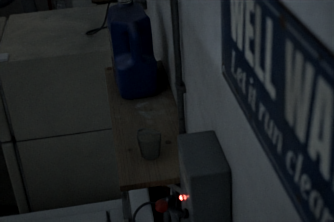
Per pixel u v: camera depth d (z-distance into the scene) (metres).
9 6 4.509
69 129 2.307
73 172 2.419
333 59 0.460
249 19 0.701
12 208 3.400
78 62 2.162
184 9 1.241
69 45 2.209
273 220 0.732
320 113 0.505
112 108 1.639
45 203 2.480
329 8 0.463
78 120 2.292
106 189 2.493
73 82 2.202
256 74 0.703
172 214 1.668
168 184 1.331
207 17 0.990
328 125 0.490
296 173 0.598
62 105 2.246
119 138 1.493
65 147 2.348
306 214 0.583
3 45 2.256
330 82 0.473
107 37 2.255
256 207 0.817
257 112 0.724
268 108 0.671
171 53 1.593
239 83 0.801
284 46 0.580
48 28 2.390
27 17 2.530
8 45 2.253
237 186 0.931
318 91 0.503
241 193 0.907
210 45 0.997
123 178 1.336
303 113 0.550
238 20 0.757
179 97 1.413
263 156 0.738
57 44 2.227
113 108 1.639
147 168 1.365
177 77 1.384
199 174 0.954
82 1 3.385
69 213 2.130
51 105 2.238
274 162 0.677
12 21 2.497
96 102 2.263
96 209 2.140
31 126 2.272
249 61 0.729
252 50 0.707
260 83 0.691
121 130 1.528
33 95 2.203
